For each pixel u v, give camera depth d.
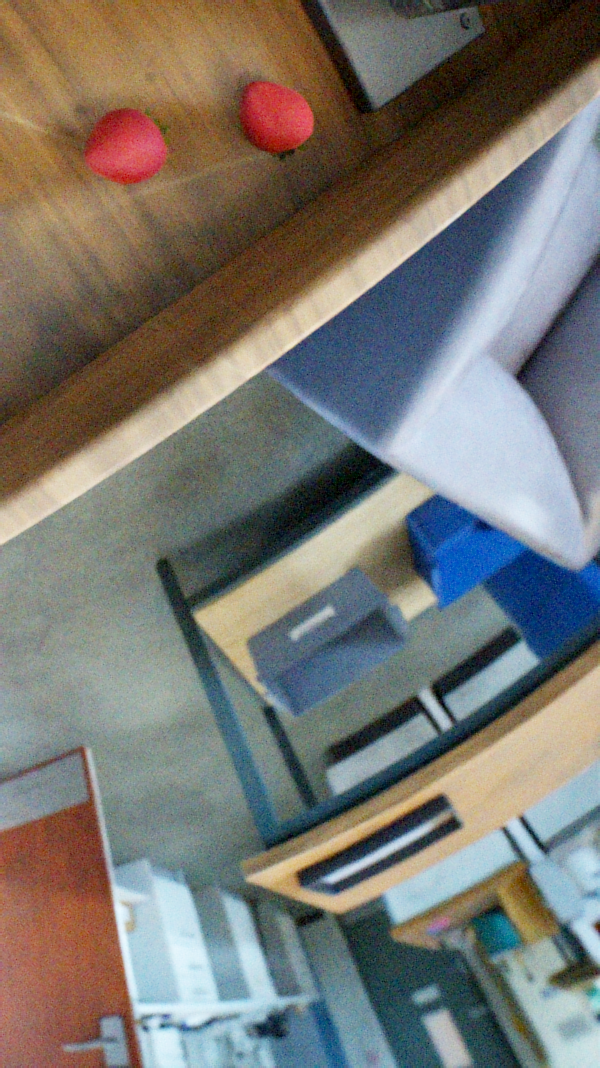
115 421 0.161
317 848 0.656
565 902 0.979
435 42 0.148
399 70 0.153
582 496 0.631
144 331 0.191
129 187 0.180
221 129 0.173
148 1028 1.702
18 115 0.169
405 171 0.151
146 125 0.152
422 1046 2.361
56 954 1.214
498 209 0.428
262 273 0.167
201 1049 1.905
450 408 0.526
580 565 0.633
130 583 1.501
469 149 0.134
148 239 0.187
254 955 2.443
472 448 0.524
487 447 0.531
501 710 0.643
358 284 0.144
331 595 1.265
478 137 0.134
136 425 0.159
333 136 0.174
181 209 0.183
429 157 0.147
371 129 0.173
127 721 1.795
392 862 0.714
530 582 1.296
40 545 1.424
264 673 1.231
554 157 0.379
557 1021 1.741
